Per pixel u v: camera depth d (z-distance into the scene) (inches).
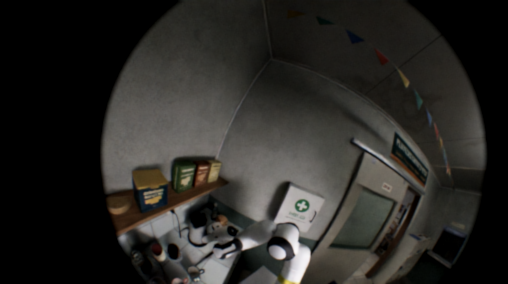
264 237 14.45
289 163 35.68
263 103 35.09
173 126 12.88
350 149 36.59
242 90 30.92
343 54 22.94
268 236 14.61
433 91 11.26
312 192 33.65
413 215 39.48
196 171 19.58
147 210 5.41
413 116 26.21
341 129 36.38
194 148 21.45
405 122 32.58
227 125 32.83
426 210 41.12
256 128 35.09
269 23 17.49
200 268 11.21
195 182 19.61
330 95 36.12
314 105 35.88
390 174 35.73
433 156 31.79
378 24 7.89
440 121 15.57
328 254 34.86
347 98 36.45
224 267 15.67
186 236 16.55
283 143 35.54
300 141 35.77
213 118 24.57
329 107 36.13
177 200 12.57
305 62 33.39
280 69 35.19
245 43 17.98
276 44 27.34
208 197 34.10
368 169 35.09
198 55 9.86
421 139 31.86
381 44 12.68
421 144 34.41
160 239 8.98
